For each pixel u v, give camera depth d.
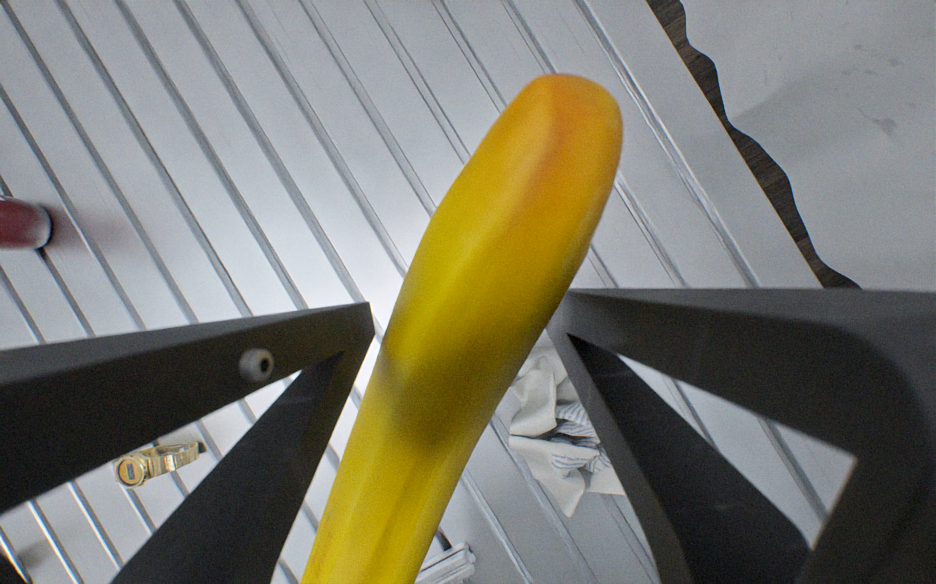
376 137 0.341
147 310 0.365
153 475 0.330
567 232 0.053
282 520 0.058
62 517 0.381
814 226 0.306
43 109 0.367
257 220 0.353
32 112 0.368
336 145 0.344
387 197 0.342
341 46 0.341
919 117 0.211
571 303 0.077
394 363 0.083
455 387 0.077
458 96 0.334
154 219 0.361
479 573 0.348
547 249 0.055
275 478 0.058
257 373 0.050
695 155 0.319
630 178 0.324
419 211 0.340
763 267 0.318
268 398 0.359
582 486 0.292
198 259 0.359
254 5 0.346
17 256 0.375
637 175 0.324
